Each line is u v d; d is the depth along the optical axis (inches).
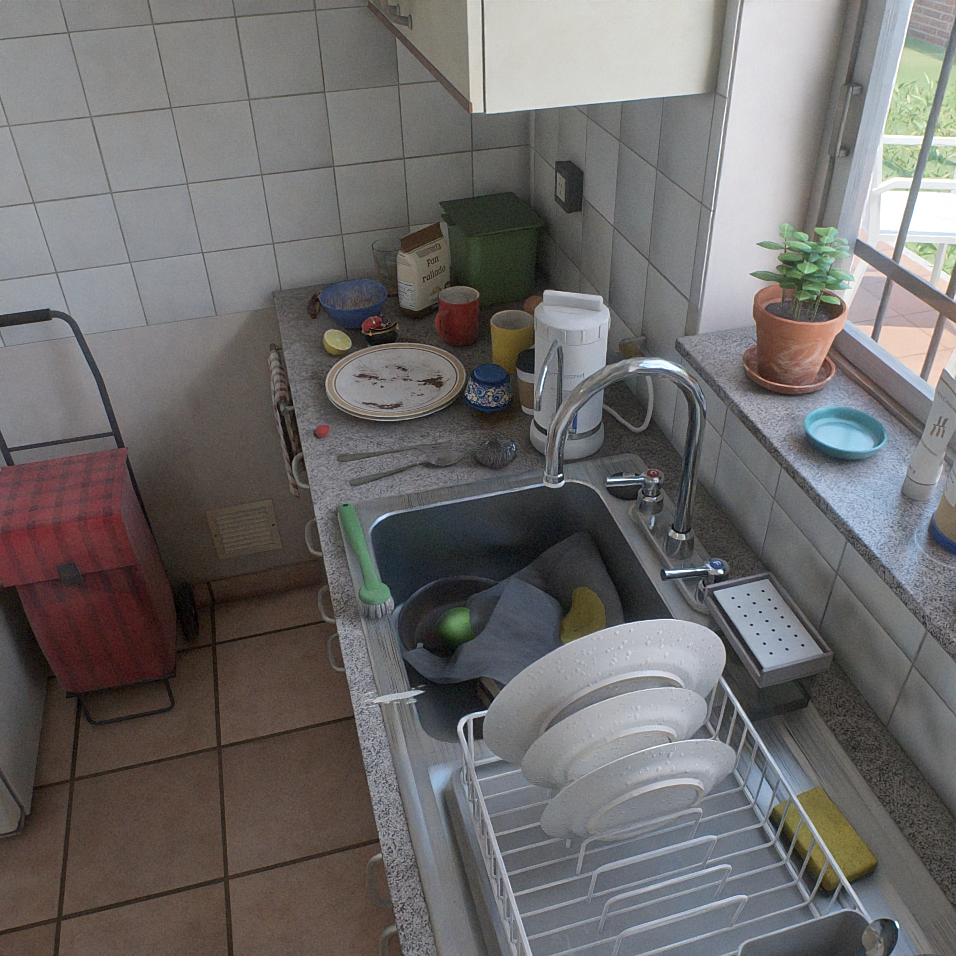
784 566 47.14
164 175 69.79
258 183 72.11
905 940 33.08
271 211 73.75
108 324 75.71
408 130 72.79
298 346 69.99
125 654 80.11
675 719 33.24
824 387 47.55
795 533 45.47
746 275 51.00
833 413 44.51
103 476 74.65
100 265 72.59
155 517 88.71
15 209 68.26
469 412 62.01
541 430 56.99
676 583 47.93
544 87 42.79
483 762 38.35
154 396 80.92
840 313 45.73
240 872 72.70
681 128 49.36
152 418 82.17
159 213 71.41
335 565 50.06
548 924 33.83
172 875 72.52
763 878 35.03
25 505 71.89
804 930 28.83
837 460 42.41
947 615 34.36
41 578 72.48
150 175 69.50
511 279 73.61
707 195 47.95
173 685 88.33
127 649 79.80
